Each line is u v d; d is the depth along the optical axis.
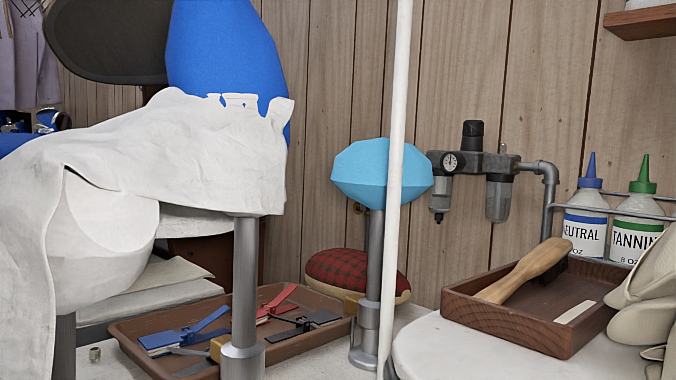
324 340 0.699
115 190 0.282
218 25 0.403
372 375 0.622
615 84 0.771
